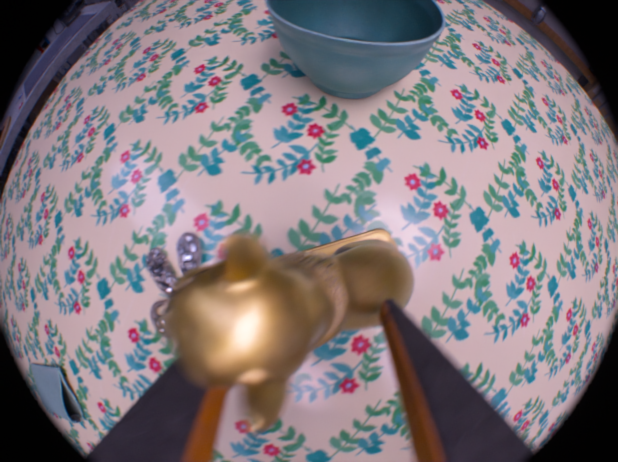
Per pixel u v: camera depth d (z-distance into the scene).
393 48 0.142
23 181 0.260
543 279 0.205
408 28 0.206
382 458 0.176
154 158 0.246
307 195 0.231
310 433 0.187
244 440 0.186
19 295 0.218
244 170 0.238
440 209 0.225
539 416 0.164
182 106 0.259
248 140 0.245
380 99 0.250
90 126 0.265
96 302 0.216
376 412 0.189
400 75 0.184
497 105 0.249
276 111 0.251
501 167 0.232
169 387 0.055
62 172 0.253
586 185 0.224
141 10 0.329
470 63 0.264
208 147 0.245
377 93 0.252
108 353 0.204
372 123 0.244
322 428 0.188
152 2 0.333
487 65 0.264
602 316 0.180
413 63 0.169
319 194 0.231
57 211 0.241
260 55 0.270
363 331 0.206
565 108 0.252
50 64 0.391
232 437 0.186
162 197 0.236
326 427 0.188
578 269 0.202
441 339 0.201
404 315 0.087
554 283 0.202
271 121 0.248
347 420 0.189
